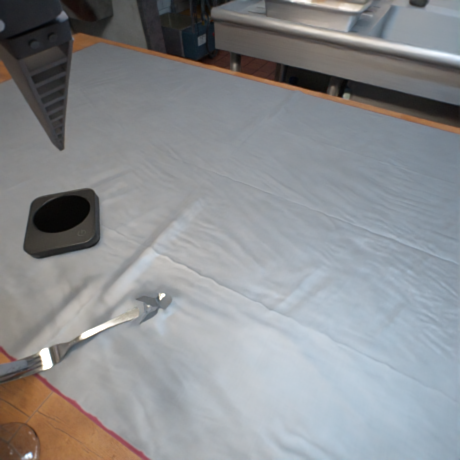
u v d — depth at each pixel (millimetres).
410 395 299
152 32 1753
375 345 331
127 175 507
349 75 784
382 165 542
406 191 497
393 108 845
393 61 708
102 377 304
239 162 537
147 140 576
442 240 430
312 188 496
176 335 334
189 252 407
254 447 269
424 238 432
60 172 510
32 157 535
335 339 334
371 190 497
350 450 269
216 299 363
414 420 285
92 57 833
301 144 578
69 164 524
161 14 2618
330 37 720
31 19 103
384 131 616
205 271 388
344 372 312
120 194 478
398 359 321
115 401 291
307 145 576
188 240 421
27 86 140
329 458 265
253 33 822
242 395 296
